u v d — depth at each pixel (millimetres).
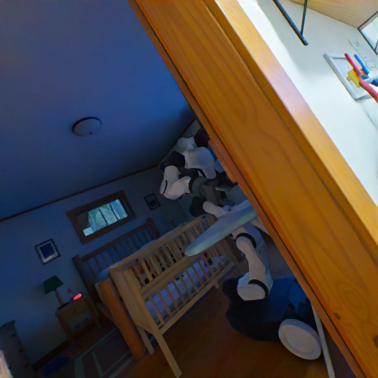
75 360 2715
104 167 3923
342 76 650
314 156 352
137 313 1782
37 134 2190
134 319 1930
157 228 4943
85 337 3411
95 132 2543
